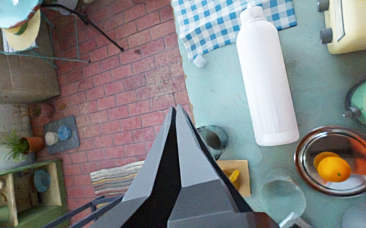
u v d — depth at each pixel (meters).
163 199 0.098
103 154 1.801
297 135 0.404
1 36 1.649
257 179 0.493
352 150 0.414
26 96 1.818
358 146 0.410
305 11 0.445
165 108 1.555
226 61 0.512
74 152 1.939
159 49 1.558
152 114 1.600
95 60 1.802
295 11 0.452
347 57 0.420
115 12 1.704
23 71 1.725
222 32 0.505
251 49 0.410
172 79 1.526
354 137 0.418
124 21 1.676
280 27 0.462
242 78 0.499
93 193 1.861
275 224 0.068
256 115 0.420
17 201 1.922
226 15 0.484
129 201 0.092
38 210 1.856
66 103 1.956
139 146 1.655
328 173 0.390
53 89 1.924
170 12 1.515
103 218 0.085
